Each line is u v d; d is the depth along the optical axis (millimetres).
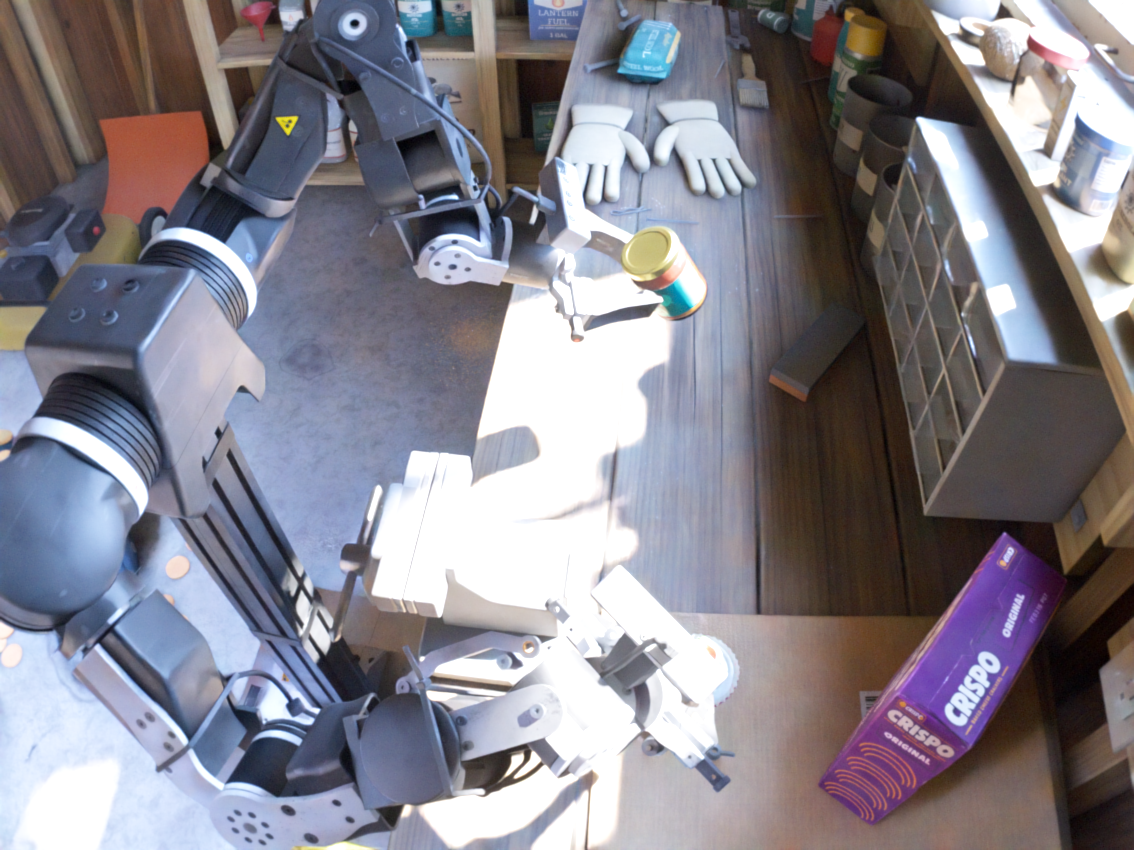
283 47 539
